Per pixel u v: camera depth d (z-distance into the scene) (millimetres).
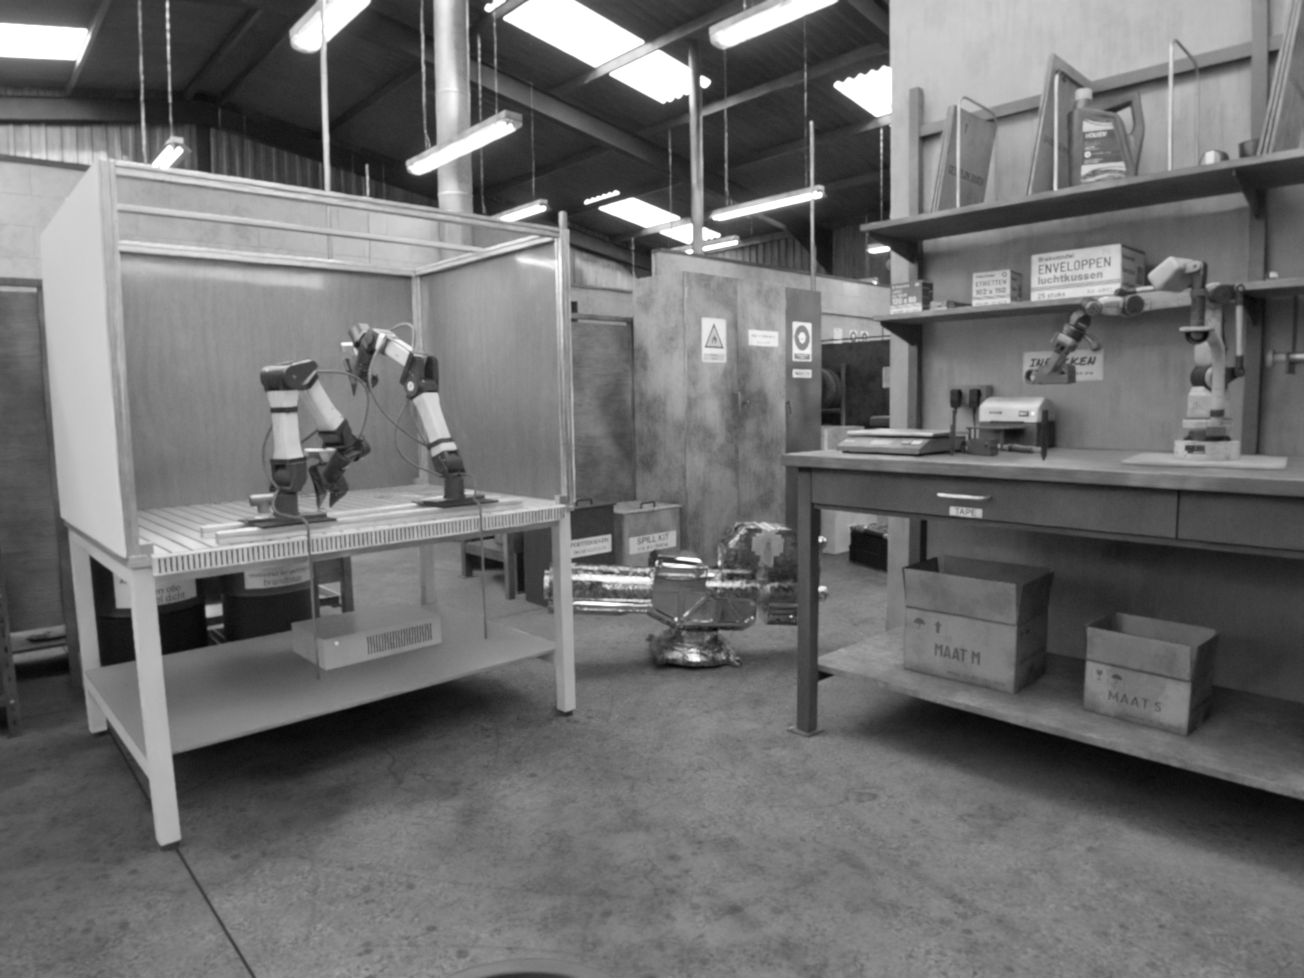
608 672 3227
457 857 1903
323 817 2091
